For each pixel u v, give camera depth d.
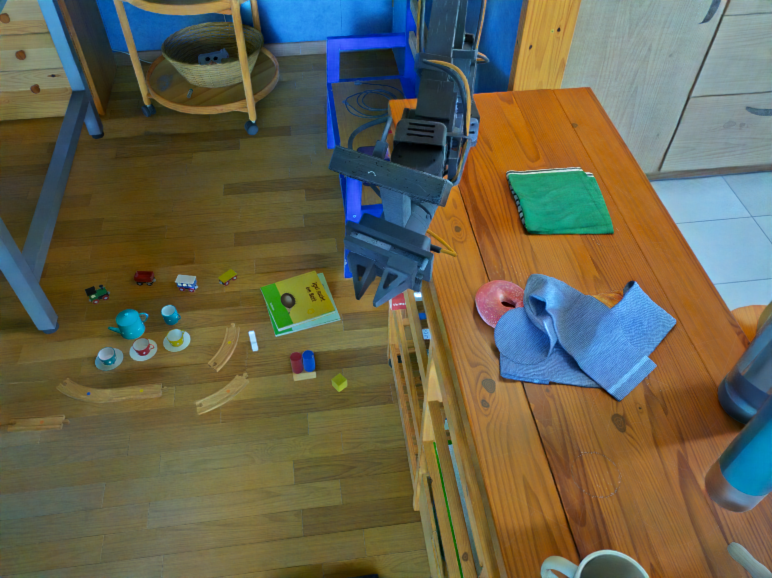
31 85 2.673
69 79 2.499
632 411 0.904
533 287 1.017
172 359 1.985
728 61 2.112
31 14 2.466
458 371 0.945
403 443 1.808
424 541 1.631
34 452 1.779
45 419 1.832
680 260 1.096
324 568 1.586
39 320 1.992
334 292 2.168
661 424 0.891
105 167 2.585
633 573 0.695
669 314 1.007
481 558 0.903
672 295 1.044
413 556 1.607
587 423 0.891
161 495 1.703
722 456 0.743
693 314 1.019
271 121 2.800
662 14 1.957
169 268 2.231
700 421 0.895
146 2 2.313
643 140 2.311
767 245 2.334
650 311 0.998
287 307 2.093
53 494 1.702
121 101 2.888
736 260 2.283
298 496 1.705
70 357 1.986
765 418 0.657
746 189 2.535
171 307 2.068
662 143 2.333
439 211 1.170
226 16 2.991
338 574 1.577
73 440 1.804
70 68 2.468
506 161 1.266
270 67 2.837
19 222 2.373
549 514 0.807
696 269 1.082
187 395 1.902
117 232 2.344
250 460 1.770
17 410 1.864
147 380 1.934
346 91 2.415
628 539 0.788
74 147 2.357
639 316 0.985
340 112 2.326
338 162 0.672
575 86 2.105
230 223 2.381
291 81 3.008
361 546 1.622
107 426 1.833
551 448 0.866
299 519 1.665
